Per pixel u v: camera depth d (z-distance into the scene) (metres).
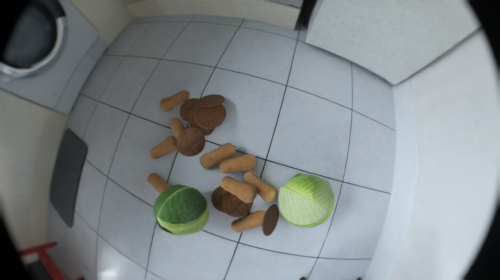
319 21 0.456
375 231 0.431
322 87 0.583
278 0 0.531
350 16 0.374
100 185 0.474
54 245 0.329
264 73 0.595
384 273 0.299
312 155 0.514
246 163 0.454
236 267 0.415
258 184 0.443
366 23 0.365
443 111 0.286
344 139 0.529
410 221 0.323
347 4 0.336
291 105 0.561
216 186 0.489
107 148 0.516
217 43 0.641
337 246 0.427
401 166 0.457
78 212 0.430
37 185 0.353
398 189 0.435
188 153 0.476
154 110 0.557
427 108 0.368
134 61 0.631
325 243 0.433
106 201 0.458
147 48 0.651
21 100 0.225
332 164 0.506
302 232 0.448
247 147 0.522
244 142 0.526
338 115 0.553
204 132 0.521
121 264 0.387
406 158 0.440
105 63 0.644
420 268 0.186
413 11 0.215
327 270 0.402
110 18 0.565
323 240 0.437
